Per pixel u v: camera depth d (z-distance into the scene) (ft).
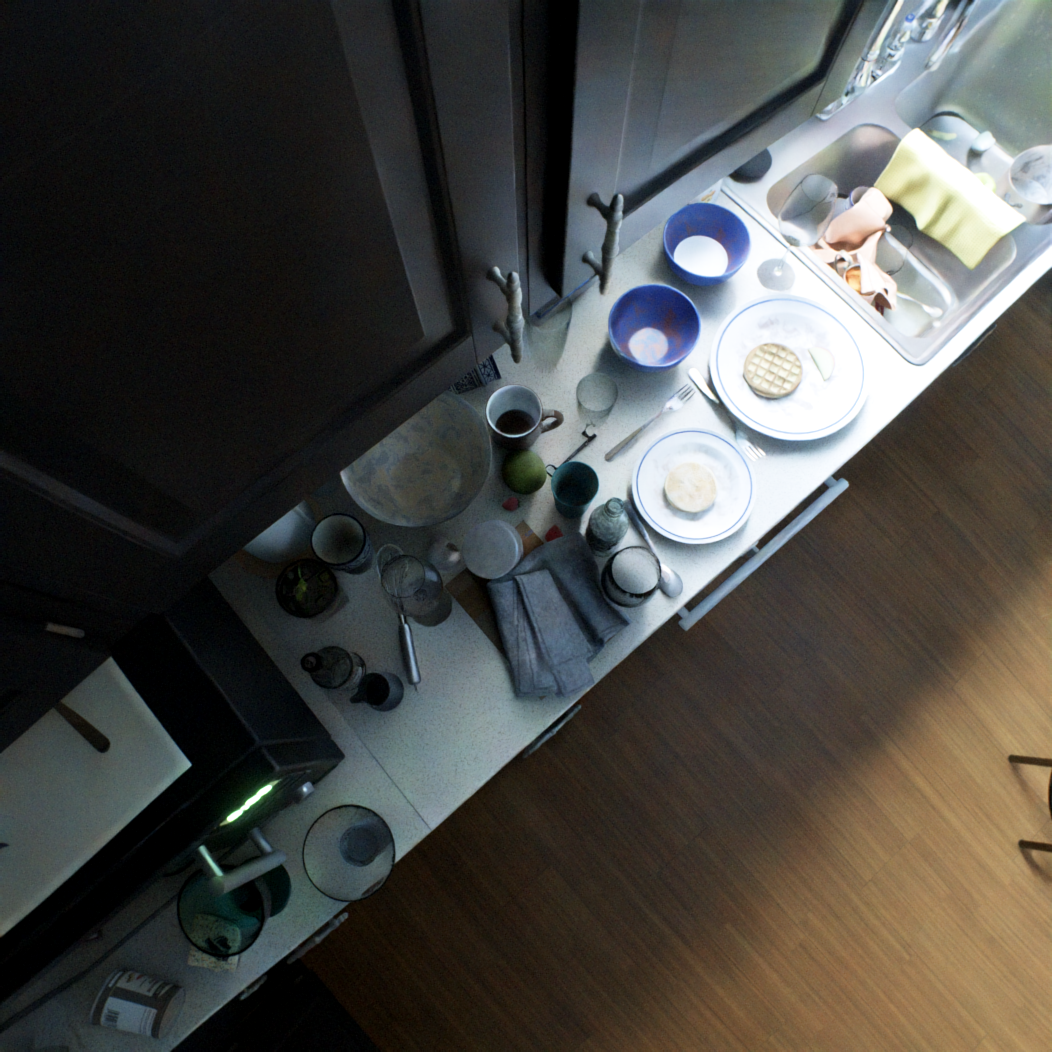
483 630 3.594
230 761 2.522
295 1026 4.725
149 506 1.638
